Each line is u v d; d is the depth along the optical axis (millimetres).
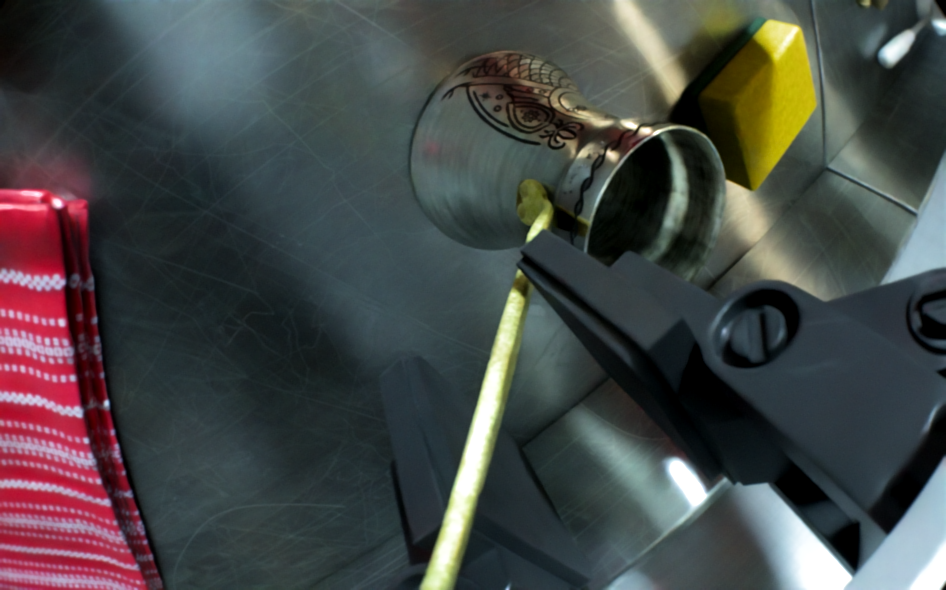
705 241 145
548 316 244
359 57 148
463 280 210
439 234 194
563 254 69
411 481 56
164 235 143
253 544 225
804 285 271
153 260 144
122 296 143
